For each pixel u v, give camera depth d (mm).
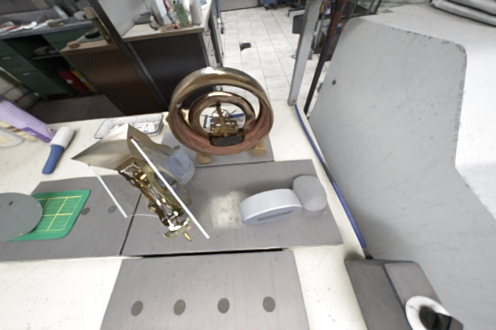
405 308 194
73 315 319
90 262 372
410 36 283
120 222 371
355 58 423
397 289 204
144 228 357
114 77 1683
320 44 2860
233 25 4061
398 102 317
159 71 1641
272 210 246
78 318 315
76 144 620
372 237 426
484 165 236
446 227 257
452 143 240
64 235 362
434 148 263
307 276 320
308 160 420
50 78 2393
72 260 378
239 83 254
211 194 390
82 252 340
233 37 3571
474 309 233
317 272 322
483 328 225
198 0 1331
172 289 289
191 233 342
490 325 218
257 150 410
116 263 366
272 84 2324
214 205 373
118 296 290
